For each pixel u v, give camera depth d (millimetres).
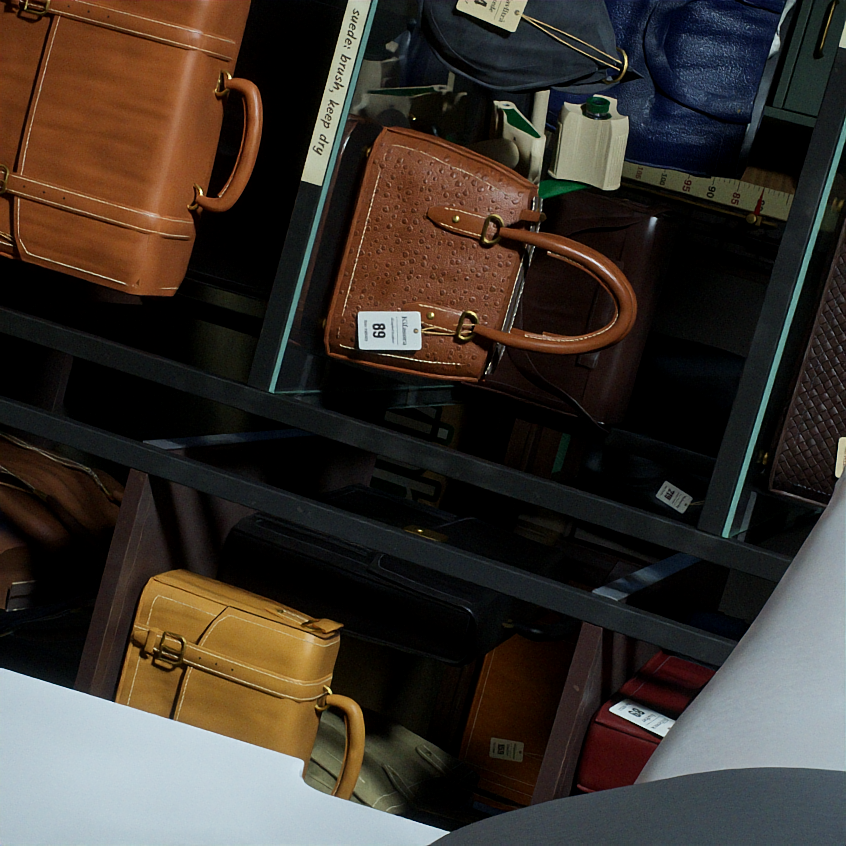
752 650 93
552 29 1781
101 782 104
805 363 1696
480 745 3478
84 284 2320
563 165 2061
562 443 3554
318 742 2101
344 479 2355
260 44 2332
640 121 2187
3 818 98
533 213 1793
